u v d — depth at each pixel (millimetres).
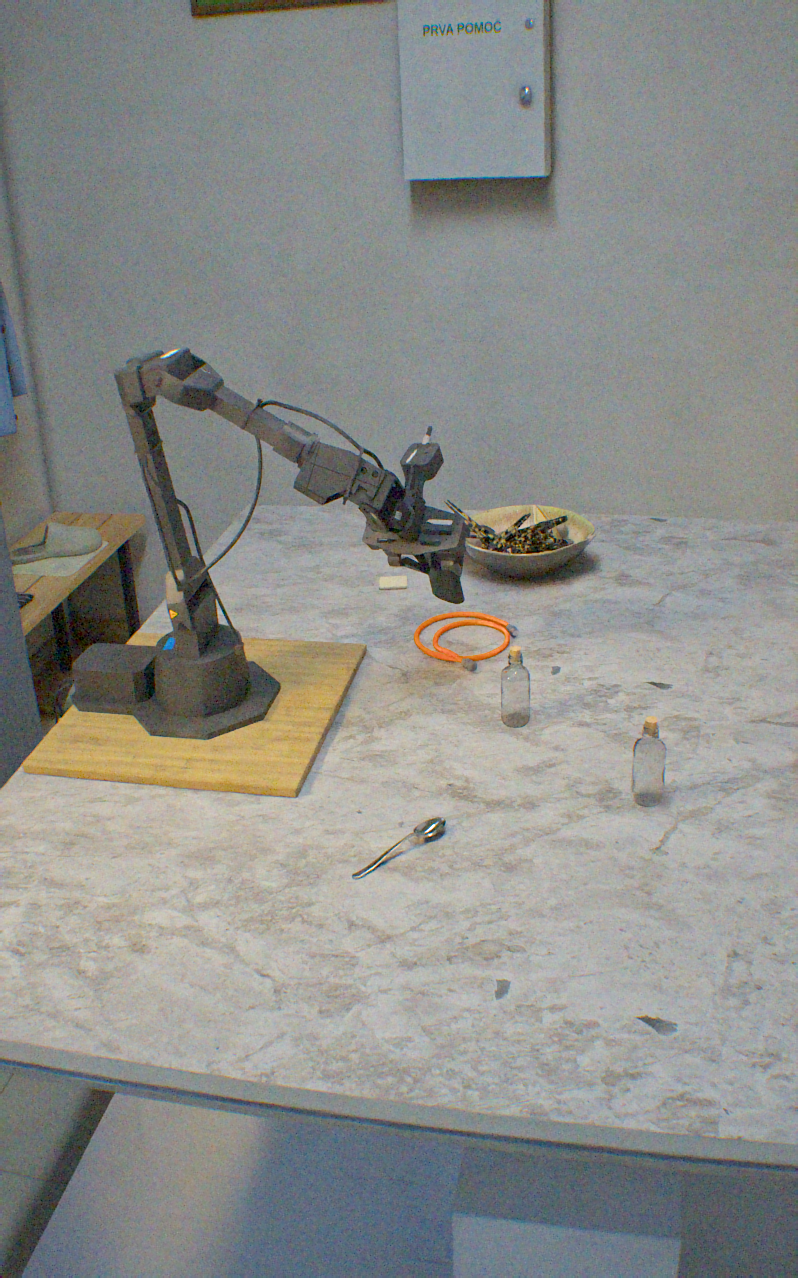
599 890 1225
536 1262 1301
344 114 2898
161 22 2898
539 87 2632
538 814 1356
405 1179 1573
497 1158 1360
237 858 1311
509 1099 980
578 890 1228
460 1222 1299
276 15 2832
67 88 3021
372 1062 1027
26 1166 1895
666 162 2773
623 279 2913
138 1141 1651
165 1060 1039
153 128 3018
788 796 1355
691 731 1500
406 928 1189
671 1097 968
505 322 3027
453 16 2609
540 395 3085
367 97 2869
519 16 2577
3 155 3137
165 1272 1453
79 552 3137
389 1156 1610
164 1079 1039
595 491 3158
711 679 1620
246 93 2929
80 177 3116
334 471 1424
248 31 2862
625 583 1928
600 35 2687
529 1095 982
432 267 3011
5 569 2418
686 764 1431
